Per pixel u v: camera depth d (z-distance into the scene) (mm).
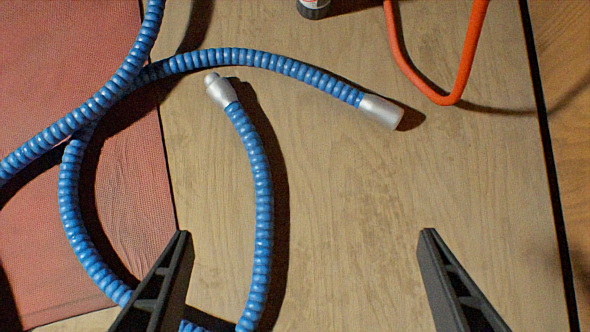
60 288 292
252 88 335
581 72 309
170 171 317
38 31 336
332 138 328
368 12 355
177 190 314
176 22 345
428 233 151
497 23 358
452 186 323
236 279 301
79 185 309
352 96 321
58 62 331
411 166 326
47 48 333
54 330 287
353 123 332
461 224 317
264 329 294
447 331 125
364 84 340
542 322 303
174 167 318
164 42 341
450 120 336
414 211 318
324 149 326
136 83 320
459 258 311
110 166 314
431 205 319
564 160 330
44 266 295
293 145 325
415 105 338
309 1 329
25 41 334
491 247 314
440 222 317
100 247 300
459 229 316
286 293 300
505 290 307
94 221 304
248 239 308
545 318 304
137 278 295
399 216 316
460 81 252
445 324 127
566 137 327
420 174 325
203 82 334
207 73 336
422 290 305
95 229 303
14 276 292
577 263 315
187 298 296
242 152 322
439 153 329
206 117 328
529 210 322
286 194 316
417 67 345
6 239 298
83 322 290
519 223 319
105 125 321
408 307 301
